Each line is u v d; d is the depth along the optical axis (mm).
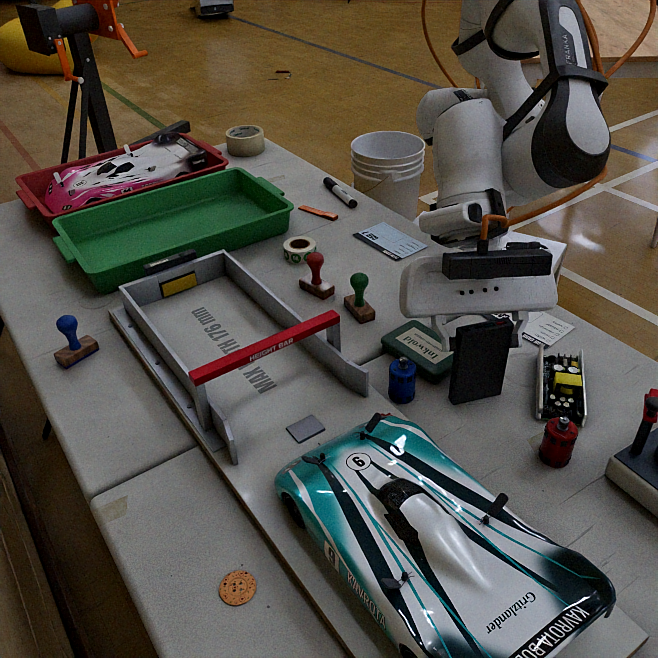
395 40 5330
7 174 3376
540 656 503
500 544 599
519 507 716
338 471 686
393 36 5441
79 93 4473
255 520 701
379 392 873
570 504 716
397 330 947
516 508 715
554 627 525
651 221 2718
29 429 1867
